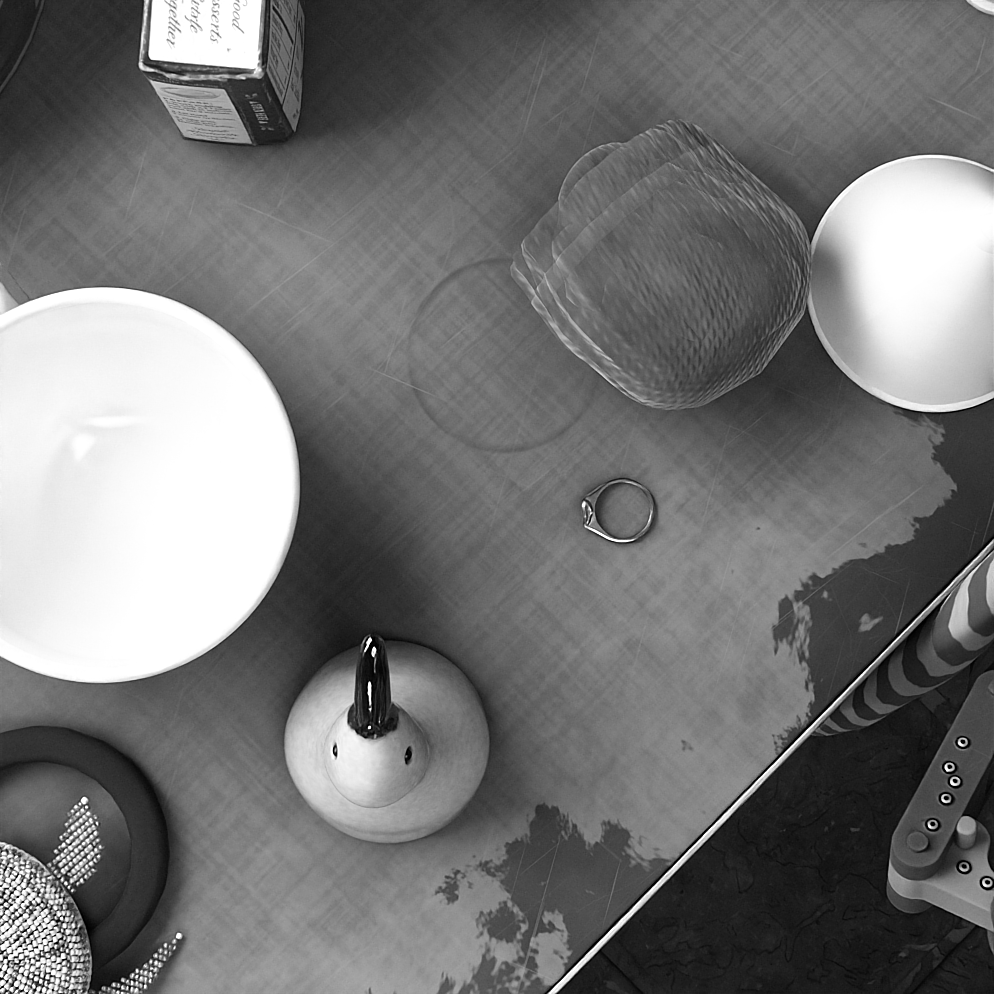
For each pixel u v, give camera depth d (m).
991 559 0.603
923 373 0.633
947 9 0.660
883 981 1.538
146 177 0.658
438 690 0.616
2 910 0.620
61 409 0.638
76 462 0.645
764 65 0.659
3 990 0.618
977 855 0.496
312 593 0.651
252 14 0.572
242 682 0.650
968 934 1.541
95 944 0.636
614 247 0.593
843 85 0.659
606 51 0.659
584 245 0.598
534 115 0.658
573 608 0.651
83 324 0.606
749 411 0.654
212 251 0.656
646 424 0.654
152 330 0.612
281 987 0.646
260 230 0.657
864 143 0.658
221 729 0.649
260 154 0.658
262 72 0.572
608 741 0.649
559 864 0.647
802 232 0.614
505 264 0.656
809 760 1.546
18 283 0.656
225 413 0.635
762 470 0.653
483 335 0.655
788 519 0.652
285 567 0.652
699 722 0.649
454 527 0.652
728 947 1.539
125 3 0.660
